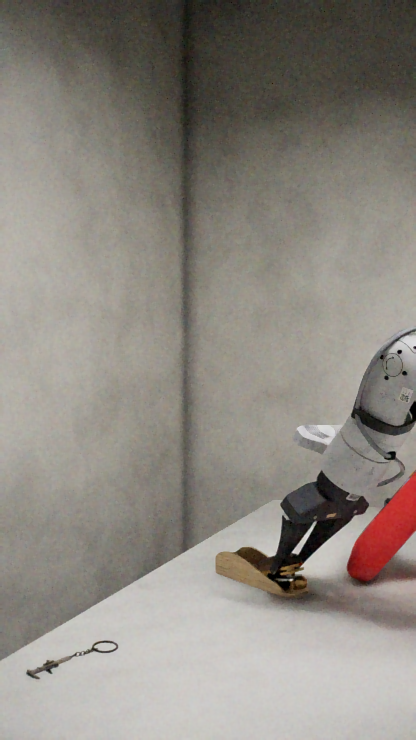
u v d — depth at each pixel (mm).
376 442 708
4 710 540
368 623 738
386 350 668
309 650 662
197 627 726
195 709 542
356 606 795
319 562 993
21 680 595
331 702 554
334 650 662
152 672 612
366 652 657
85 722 521
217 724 518
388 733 504
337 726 515
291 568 847
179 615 764
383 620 747
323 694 568
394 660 638
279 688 579
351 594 840
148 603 806
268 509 1419
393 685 585
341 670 616
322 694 568
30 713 535
